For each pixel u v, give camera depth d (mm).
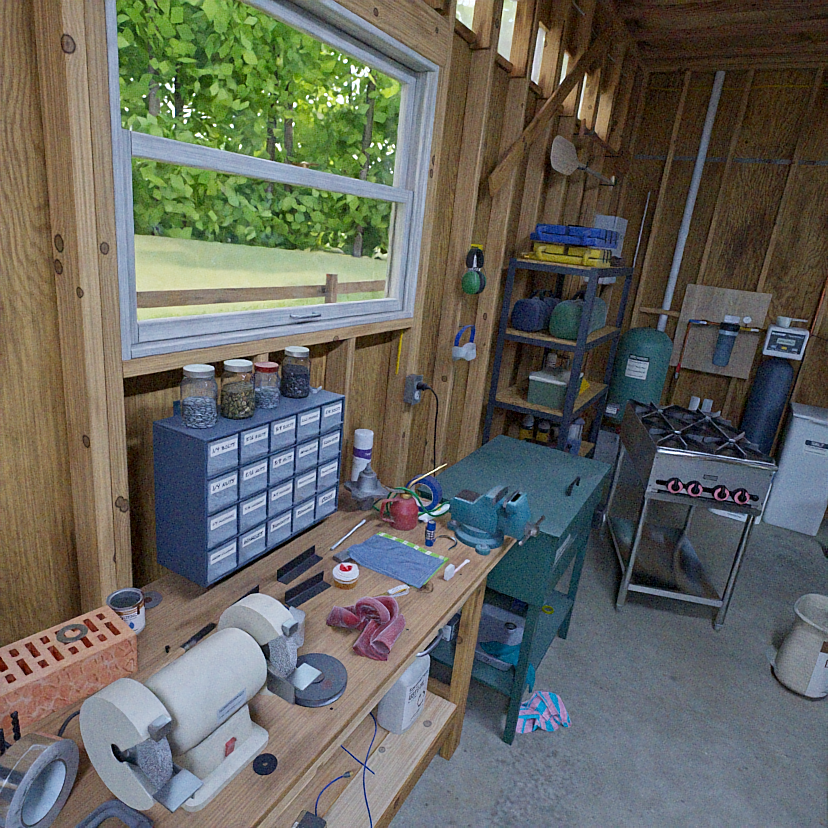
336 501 1732
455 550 1690
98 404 1179
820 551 3868
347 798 1610
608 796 1975
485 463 2367
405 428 2381
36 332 1128
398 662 1232
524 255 2888
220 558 1352
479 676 2150
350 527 1755
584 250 2852
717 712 2394
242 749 966
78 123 1019
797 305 4275
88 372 1146
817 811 2002
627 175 4571
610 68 3846
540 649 2327
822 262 4148
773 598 3261
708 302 4463
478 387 3034
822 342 4248
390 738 1813
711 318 4476
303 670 1022
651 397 4477
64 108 1008
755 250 4331
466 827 1822
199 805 884
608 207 4419
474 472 2265
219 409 1418
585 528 2355
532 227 3119
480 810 1880
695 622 2971
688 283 4599
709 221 4438
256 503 1416
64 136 1025
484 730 2187
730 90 4200
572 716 2295
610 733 2234
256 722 1050
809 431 3940
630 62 4131
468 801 1906
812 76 3958
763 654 2782
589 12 3125
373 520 1811
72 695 1042
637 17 3561
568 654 2641
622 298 3543
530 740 2164
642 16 3545
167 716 802
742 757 2189
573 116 3268
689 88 4282
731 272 4438
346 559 1567
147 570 1508
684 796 2005
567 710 2322
